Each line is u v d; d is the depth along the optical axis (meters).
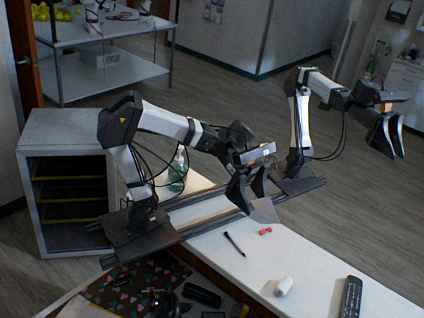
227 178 3.100
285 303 0.939
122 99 0.816
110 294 1.210
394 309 0.964
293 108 1.291
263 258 1.064
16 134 2.159
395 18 4.365
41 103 2.375
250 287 0.968
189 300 1.240
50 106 3.717
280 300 0.945
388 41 4.476
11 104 2.045
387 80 4.377
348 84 5.012
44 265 2.077
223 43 5.296
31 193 1.801
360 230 2.765
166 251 1.413
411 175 3.592
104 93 4.159
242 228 1.160
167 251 1.414
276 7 4.693
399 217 2.972
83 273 2.077
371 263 2.479
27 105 2.429
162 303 0.966
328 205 2.980
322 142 3.910
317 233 2.671
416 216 3.016
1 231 2.234
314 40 6.318
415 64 4.114
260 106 4.472
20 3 1.996
